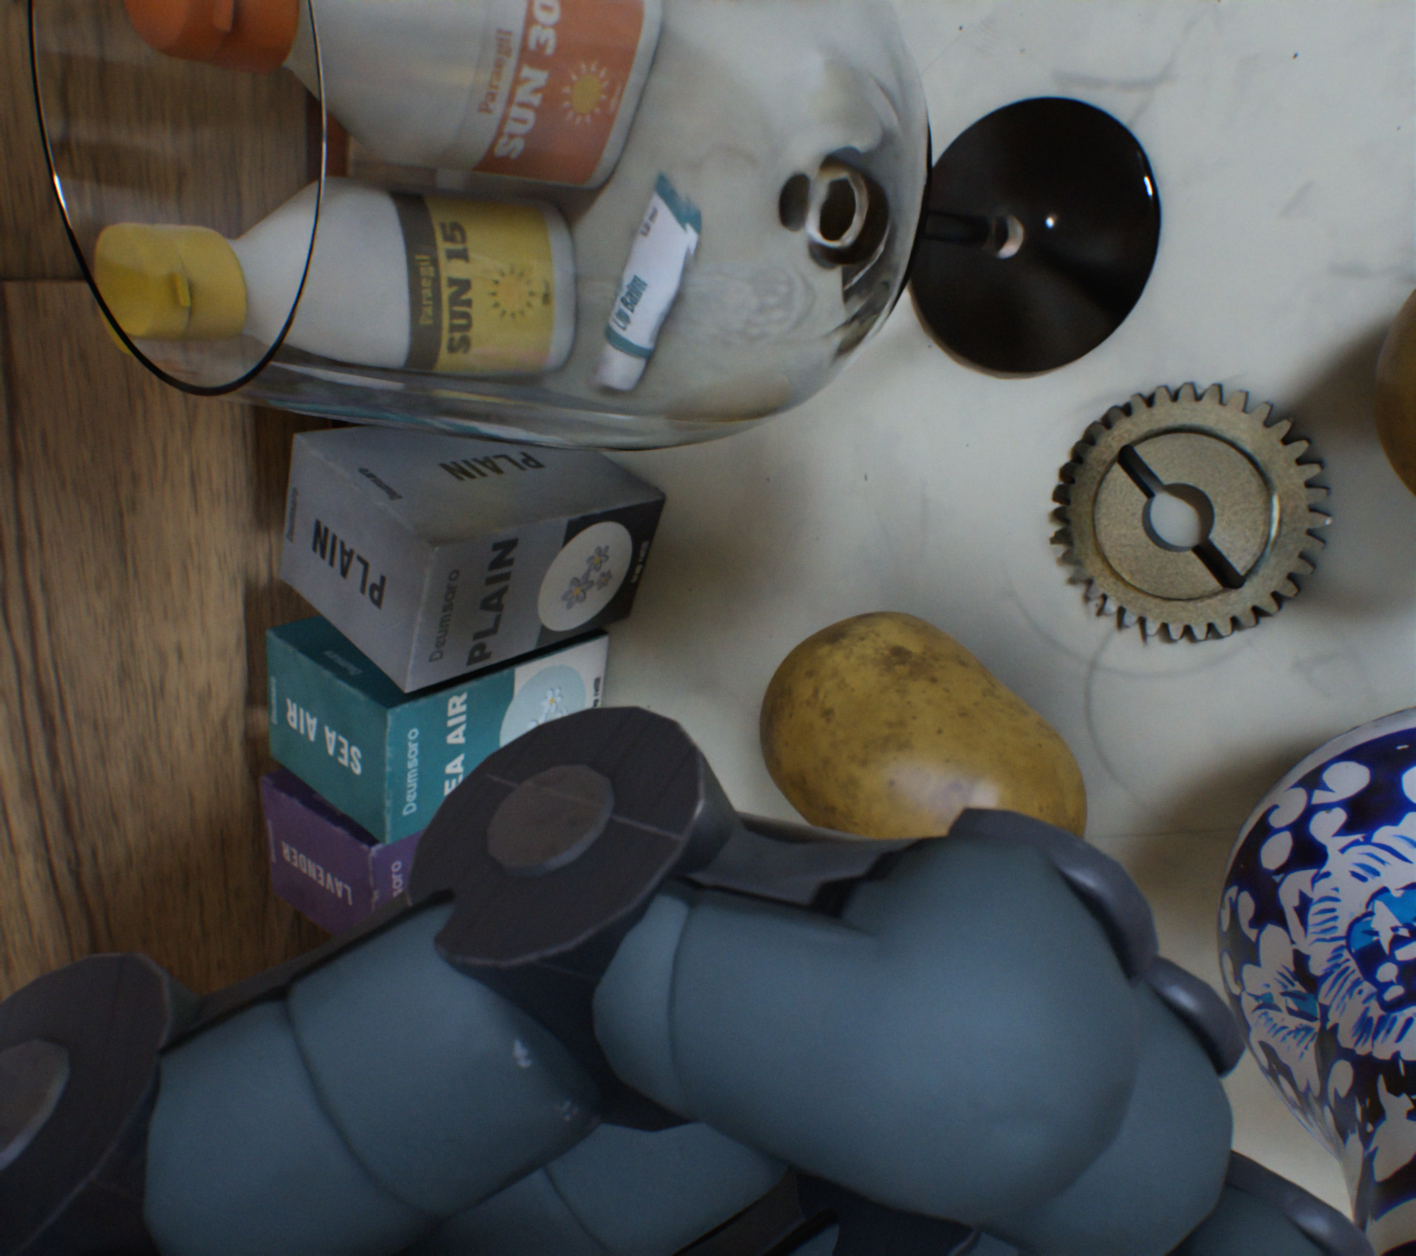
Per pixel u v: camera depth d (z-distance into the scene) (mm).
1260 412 247
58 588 348
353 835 364
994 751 256
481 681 357
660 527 378
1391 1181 139
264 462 393
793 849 50
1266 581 256
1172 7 240
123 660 375
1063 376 277
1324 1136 185
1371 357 234
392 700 334
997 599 305
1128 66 249
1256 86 234
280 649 360
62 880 385
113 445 346
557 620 360
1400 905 174
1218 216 245
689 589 377
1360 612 249
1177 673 279
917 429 307
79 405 333
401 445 337
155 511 365
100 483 347
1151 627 276
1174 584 266
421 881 52
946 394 298
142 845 407
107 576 359
